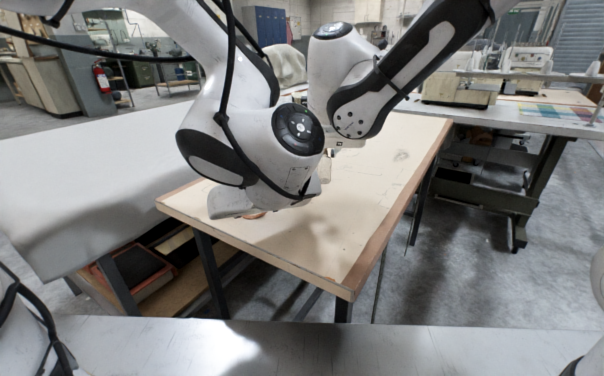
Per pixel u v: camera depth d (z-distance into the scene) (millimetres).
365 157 896
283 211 622
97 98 4517
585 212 1920
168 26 304
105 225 635
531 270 1453
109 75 4824
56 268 576
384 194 683
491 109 1460
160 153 895
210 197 461
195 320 558
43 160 855
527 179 2104
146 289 1010
